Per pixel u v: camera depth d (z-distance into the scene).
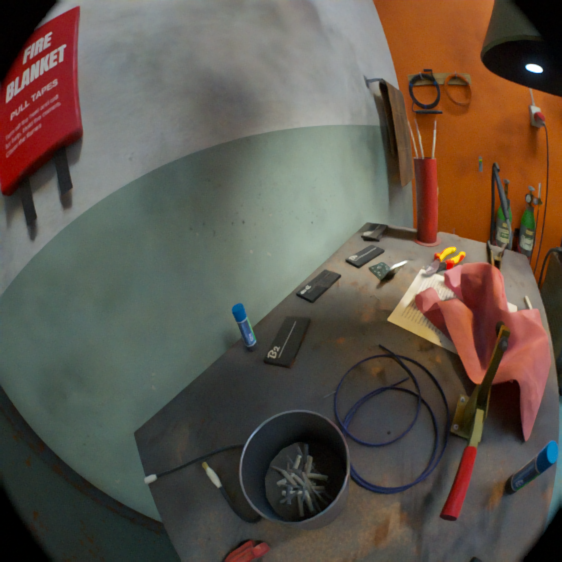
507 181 0.725
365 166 0.810
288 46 0.415
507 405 0.161
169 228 0.344
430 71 0.815
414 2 0.522
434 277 0.451
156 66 0.228
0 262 0.087
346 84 0.630
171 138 0.303
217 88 0.332
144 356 0.340
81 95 0.145
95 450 0.247
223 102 0.352
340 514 0.170
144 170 0.284
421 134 1.171
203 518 0.184
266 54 0.380
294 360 0.391
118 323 0.296
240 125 0.395
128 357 0.315
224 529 0.172
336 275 0.567
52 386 0.185
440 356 0.291
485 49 0.077
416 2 0.512
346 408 0.288
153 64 0.222
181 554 0.132
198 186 0.367
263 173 0.467
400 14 0.672
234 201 0.431
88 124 0.179
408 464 0.189
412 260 0.537
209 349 0.450
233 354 0.445
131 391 0.322
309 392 0.330
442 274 0.450
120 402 0.303
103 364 0.276
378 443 0.226
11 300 0.115
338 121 0.630
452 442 0.180
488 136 0.759
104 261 0.263
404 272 0.506
